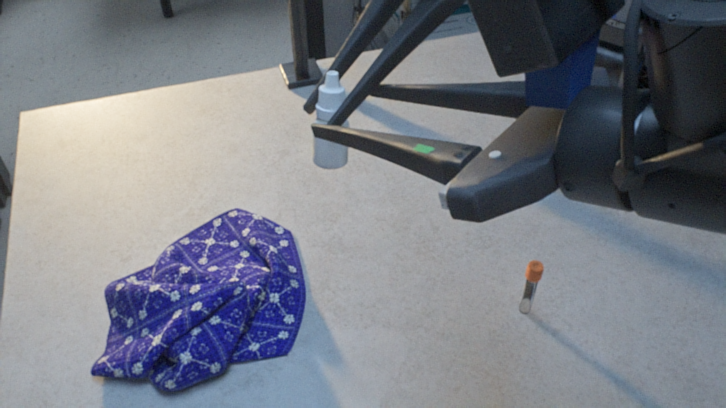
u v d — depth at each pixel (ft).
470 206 1.000
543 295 2.513
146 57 8.461
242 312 2.300
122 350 2.276
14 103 7.778
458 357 2.324
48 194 2.928
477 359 2.317
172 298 2.292
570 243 2.699
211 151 3.128
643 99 0.974
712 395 2.213
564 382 2.251
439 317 2.445
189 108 3.370
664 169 0.898
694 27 0.715
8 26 9.038
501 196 1.001
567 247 2.684
